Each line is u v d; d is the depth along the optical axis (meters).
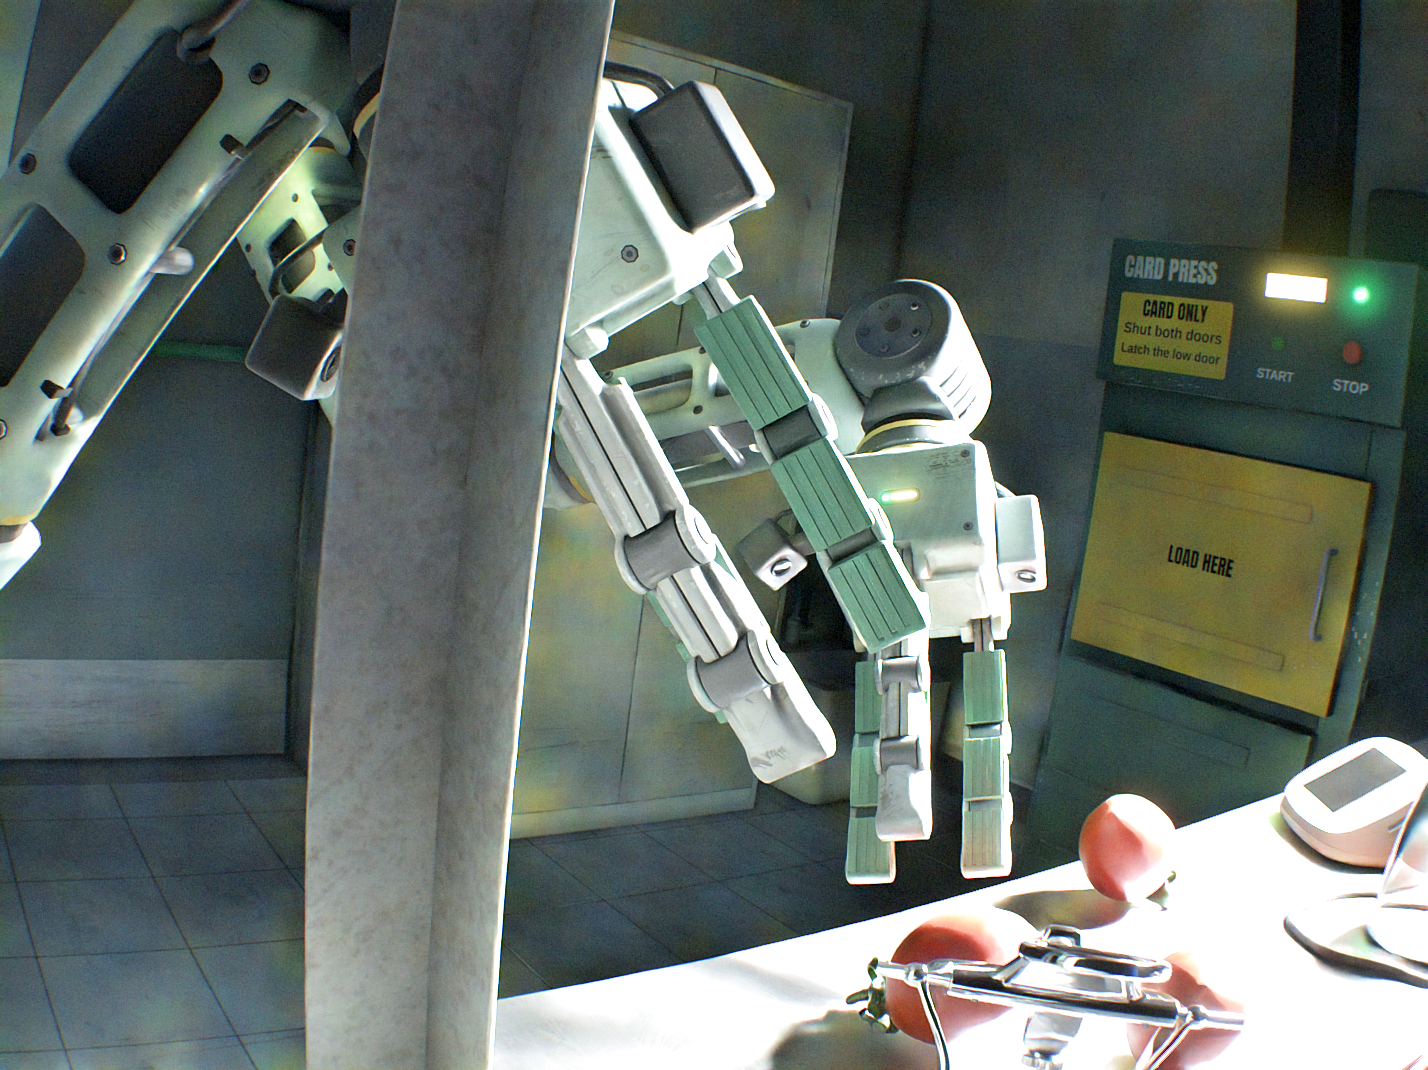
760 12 3.321
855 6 3.523
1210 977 0.435
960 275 3.596
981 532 0.549
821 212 2.996
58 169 0.294
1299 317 2.149
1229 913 0.659
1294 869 0.738
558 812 2.841
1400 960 0.594
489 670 0.265
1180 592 2.355
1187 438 2.396
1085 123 3.229
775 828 3.093
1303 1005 0.540
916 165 3.742
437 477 0.272
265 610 2.922
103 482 2.611
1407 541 2.093
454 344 0.269
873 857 0.558
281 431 2.871
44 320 0.309
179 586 2.771
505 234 0.267
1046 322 3.343
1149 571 2.416
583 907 2.478
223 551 2.829
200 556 2.794
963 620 0.597
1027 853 2.624
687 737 3.036
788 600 3.778
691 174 0.310
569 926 2.380
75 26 0.529
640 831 2.948
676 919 2.488
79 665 2.635
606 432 0.307
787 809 3.244
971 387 0.651
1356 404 2.052
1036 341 3.370
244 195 0.350
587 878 2.626
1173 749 2.347
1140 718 2.409
